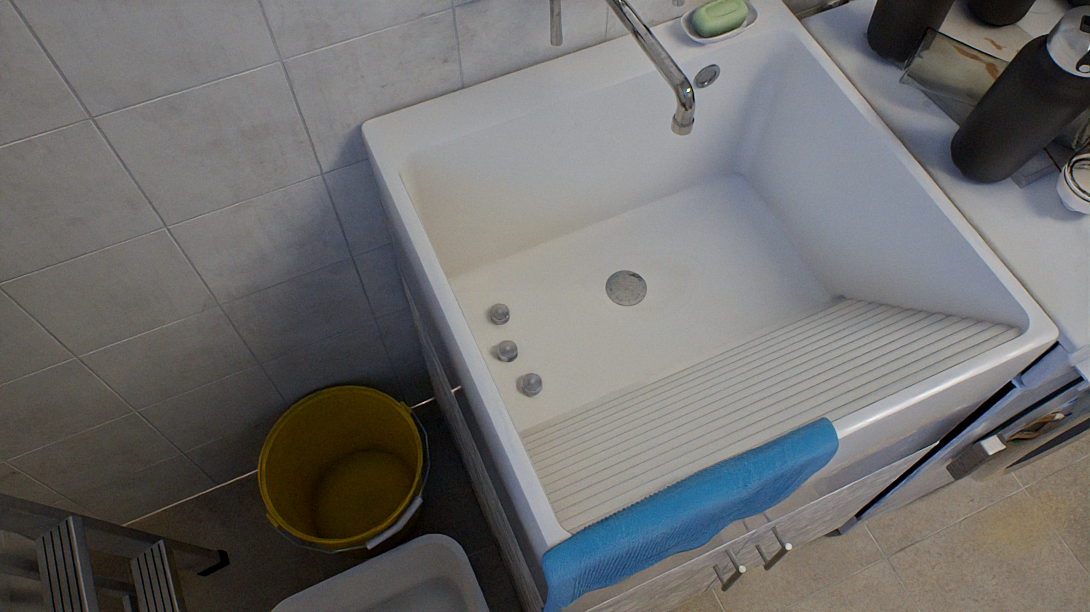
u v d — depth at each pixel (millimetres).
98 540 1310
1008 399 1059
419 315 1271
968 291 983
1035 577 1628
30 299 1059
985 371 880
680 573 1148
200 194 1035
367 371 1582
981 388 947
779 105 1210
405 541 1656
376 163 1011
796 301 1260
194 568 1569
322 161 1078
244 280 1207
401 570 1504
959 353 909
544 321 1242
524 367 1205
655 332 1233
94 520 1286
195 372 1344
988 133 955
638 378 1197
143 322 1188
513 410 1173
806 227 1262
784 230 1315
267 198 1091
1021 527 1675
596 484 896
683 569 1127
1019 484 1718
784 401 942
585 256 1297
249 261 1178
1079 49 821
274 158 1038
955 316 1017
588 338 1228
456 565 1497
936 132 1072
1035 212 1012
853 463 999
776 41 1138
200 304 1209
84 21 794
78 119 877
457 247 1220
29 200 934
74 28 795
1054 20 1171
